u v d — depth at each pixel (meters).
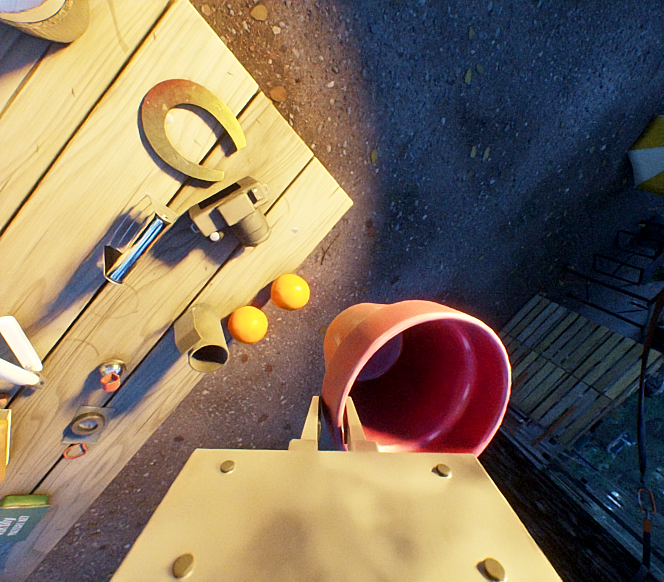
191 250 0.504
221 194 0.448
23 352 0.446
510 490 1.689
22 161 0.362
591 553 1.412
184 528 0.099
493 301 2.624
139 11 0.344
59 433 0.562
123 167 0.408
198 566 0.087
